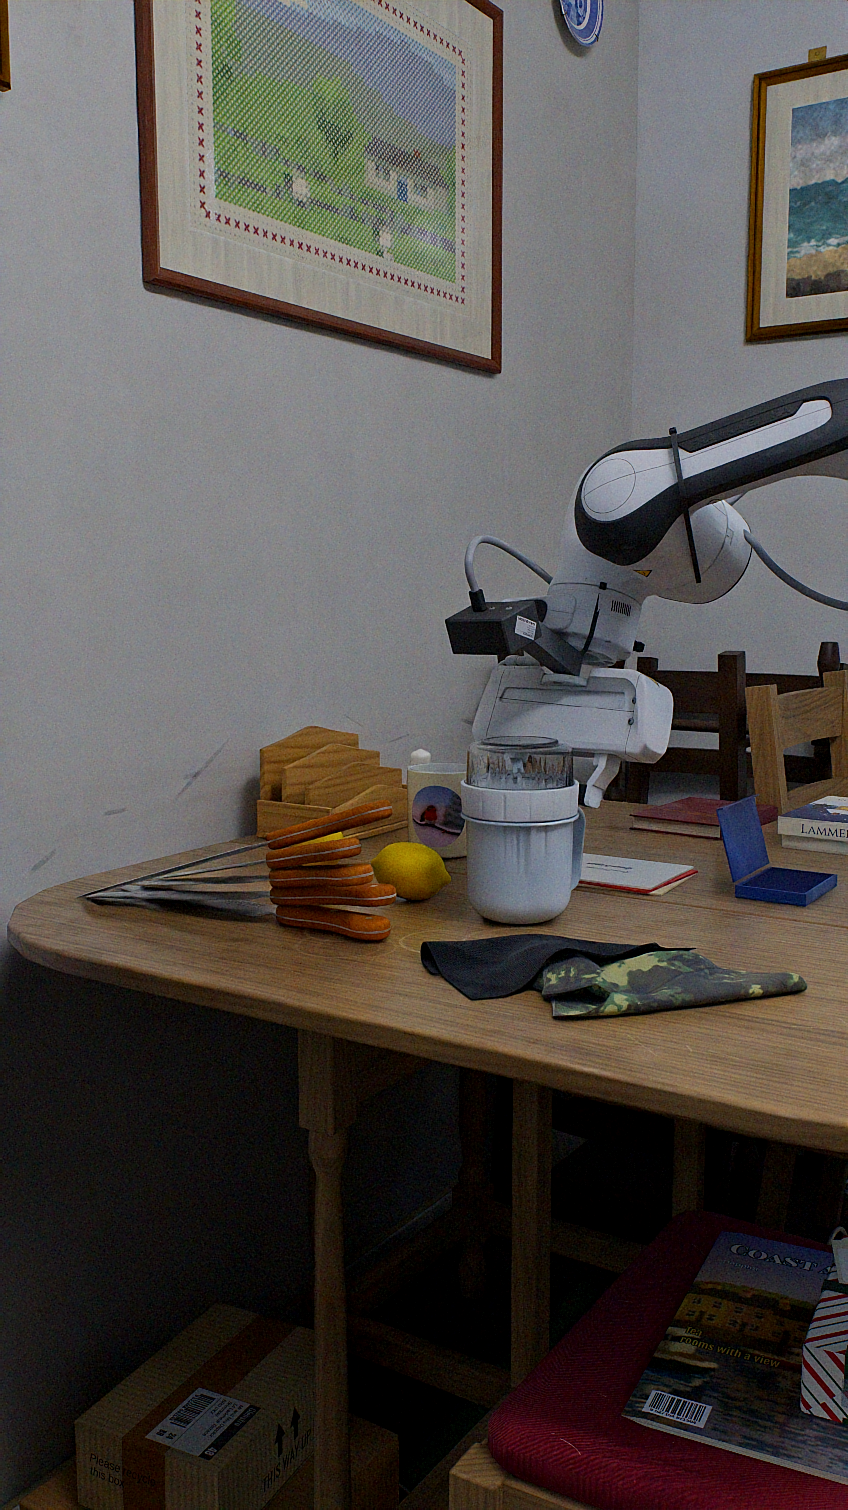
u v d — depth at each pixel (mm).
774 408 1010
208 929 1131
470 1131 1873
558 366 2174
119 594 1395
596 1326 1008
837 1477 829
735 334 2300
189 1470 1200
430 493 1880
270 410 1577
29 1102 1341
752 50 2229
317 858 1083
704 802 1665
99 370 1349
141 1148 1483
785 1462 844
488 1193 1900
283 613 1624
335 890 1118
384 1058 1104
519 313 2054
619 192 2315
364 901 1097
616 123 2286
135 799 1436
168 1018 1504
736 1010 912
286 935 1111
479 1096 1869
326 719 1713
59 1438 1410
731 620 2363
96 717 1380
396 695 1845
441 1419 1639
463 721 2002
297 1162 1730
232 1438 1233
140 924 1149
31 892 1324
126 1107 1458
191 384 1462
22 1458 1368
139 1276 1495
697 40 2279
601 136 2243
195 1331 1410
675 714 2443
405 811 1599
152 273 1381
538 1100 1341
